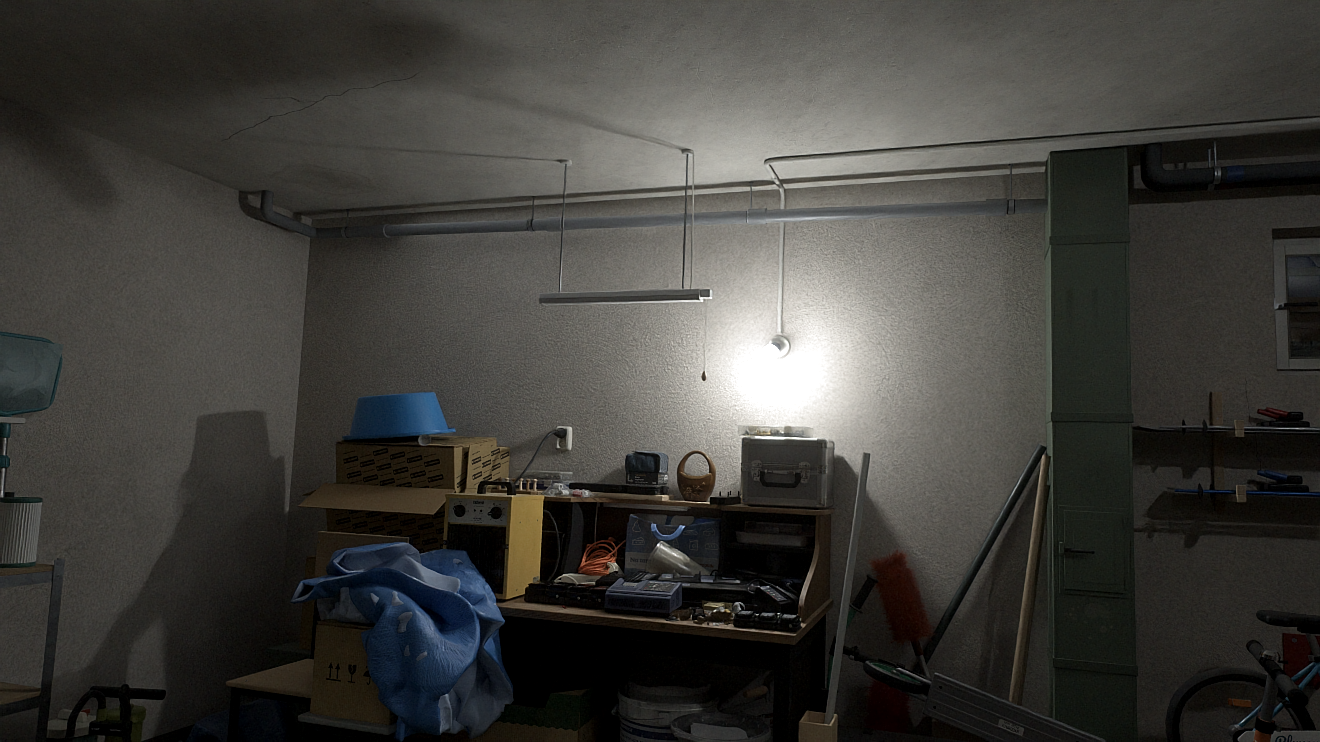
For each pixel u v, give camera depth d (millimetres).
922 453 3303
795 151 3158
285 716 3409
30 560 2633
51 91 2866
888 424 3354
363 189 3807
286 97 2843
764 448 3228
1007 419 3222
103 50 2552
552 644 3689
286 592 4139
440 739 2813
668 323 3680
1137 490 3064
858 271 3453
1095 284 2975
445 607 2637
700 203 3693
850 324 3440
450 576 2832
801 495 3169
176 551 3592
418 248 4115
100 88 2826
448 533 3080
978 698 2682
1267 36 2229
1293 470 2925
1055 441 2961
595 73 2582
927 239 3382
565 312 3837
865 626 3300
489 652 2722
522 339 3890
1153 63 2395
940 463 3279
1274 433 2878
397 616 2527
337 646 2656
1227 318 3034
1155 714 2974
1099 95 2606
